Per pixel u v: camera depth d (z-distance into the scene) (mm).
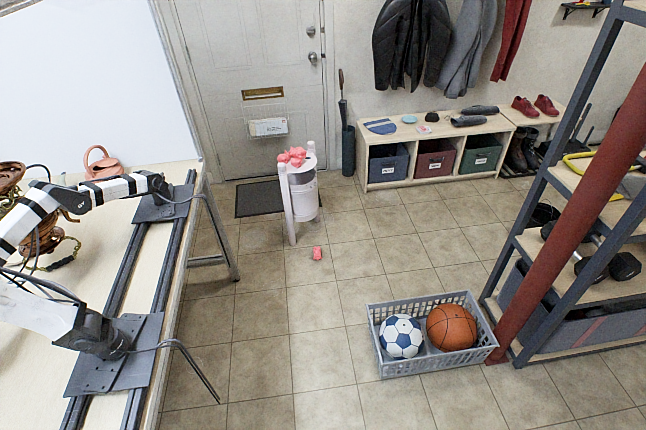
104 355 772
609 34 939
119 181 1046
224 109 2440
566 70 2571
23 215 812
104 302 974
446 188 2652
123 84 1278
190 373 1663
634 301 1616
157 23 1148
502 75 2438
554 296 1289
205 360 1710
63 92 1265
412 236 2287
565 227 1053
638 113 783
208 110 2430
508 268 2051
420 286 1986
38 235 899
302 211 2113
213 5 2003
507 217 2380
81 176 1473
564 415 1443
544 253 1158
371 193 2647
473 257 2128
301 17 2109
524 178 2704
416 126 2474
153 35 1184
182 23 2044
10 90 1230
